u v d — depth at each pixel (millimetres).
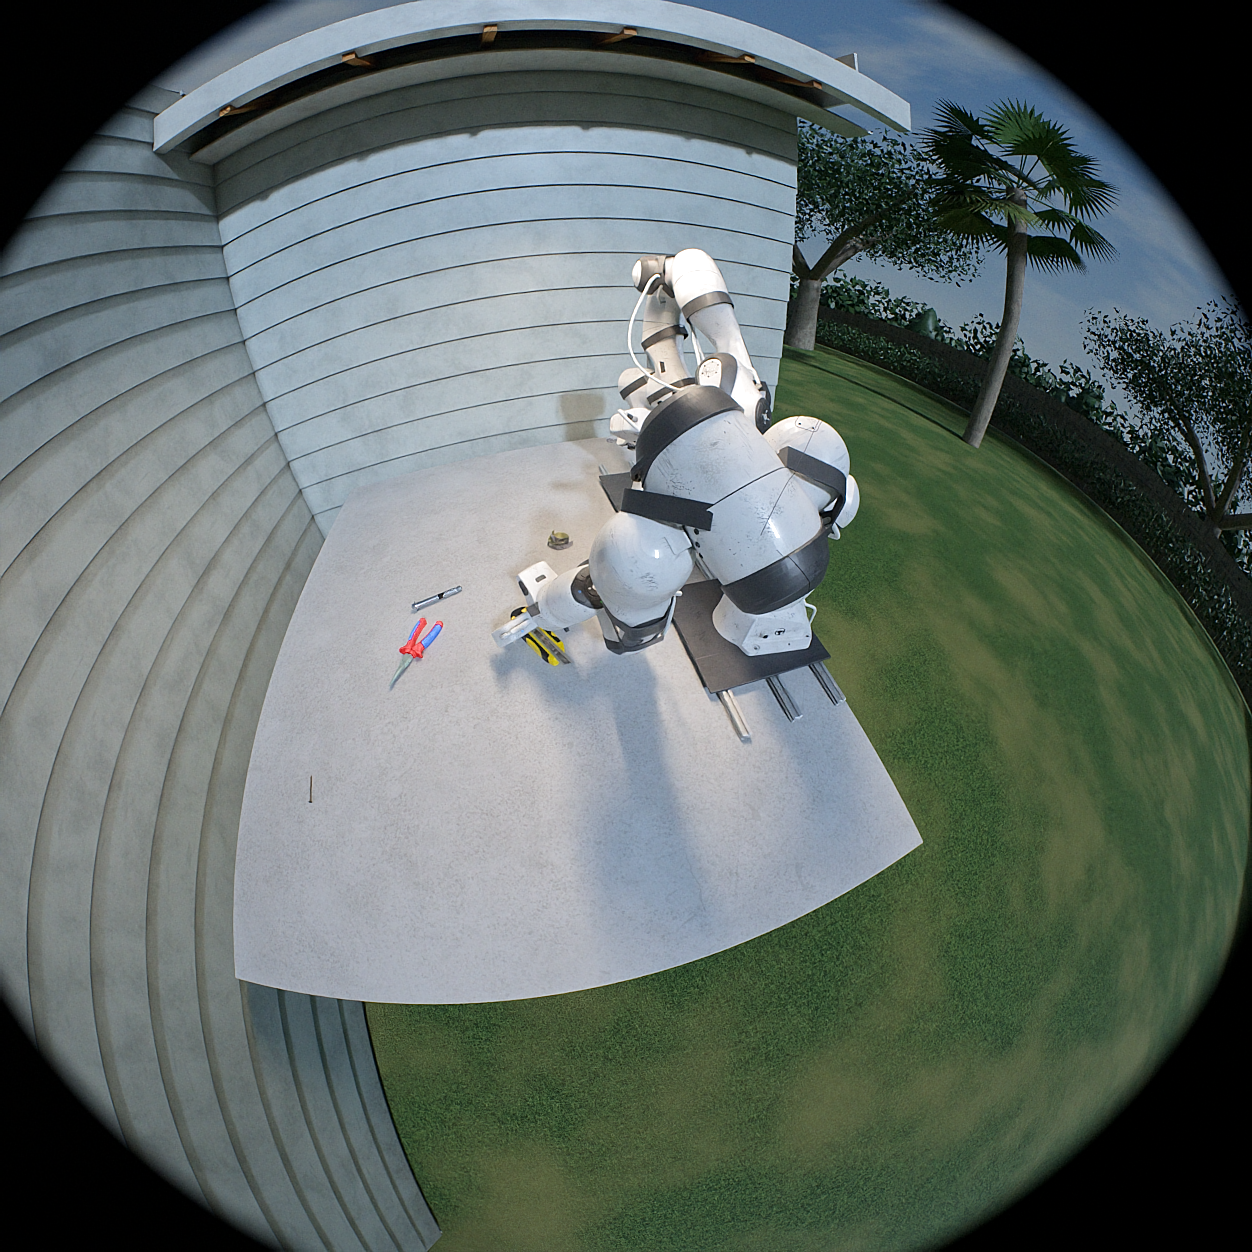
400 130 494
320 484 1462
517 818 592
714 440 284
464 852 549
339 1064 521
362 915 457
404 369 1247
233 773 774
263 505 1142
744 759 650
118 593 453
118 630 450
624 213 976
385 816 581
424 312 1108
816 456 309
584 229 1009
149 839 393
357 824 566
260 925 399
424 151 602
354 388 1224
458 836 567
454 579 996
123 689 442
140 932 243
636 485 1187
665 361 870
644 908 491
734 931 456
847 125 514
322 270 825
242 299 741
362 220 741
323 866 504
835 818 559
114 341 274
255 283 725
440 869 527
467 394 1410
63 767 222
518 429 1589
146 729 493
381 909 469
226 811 692
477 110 516
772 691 742
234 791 752
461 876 522
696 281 571
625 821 588
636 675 781
